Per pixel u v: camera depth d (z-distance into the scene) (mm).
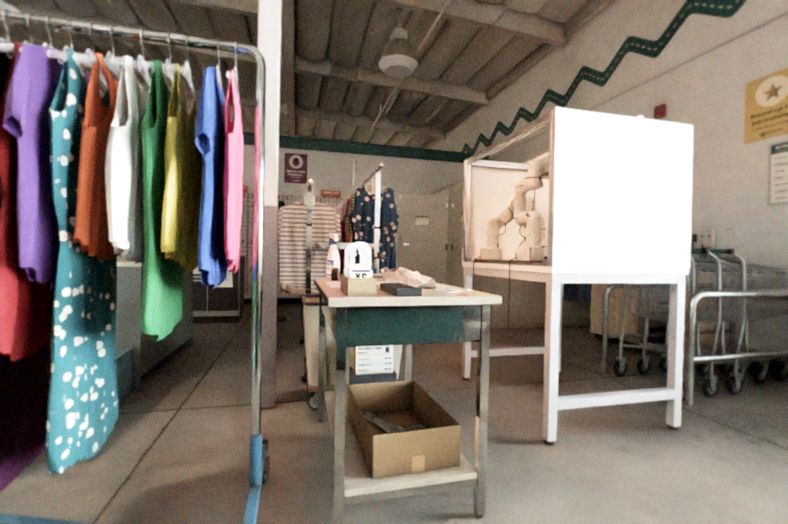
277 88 2257
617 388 2729
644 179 1967
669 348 2092
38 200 961
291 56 6296
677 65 4031
